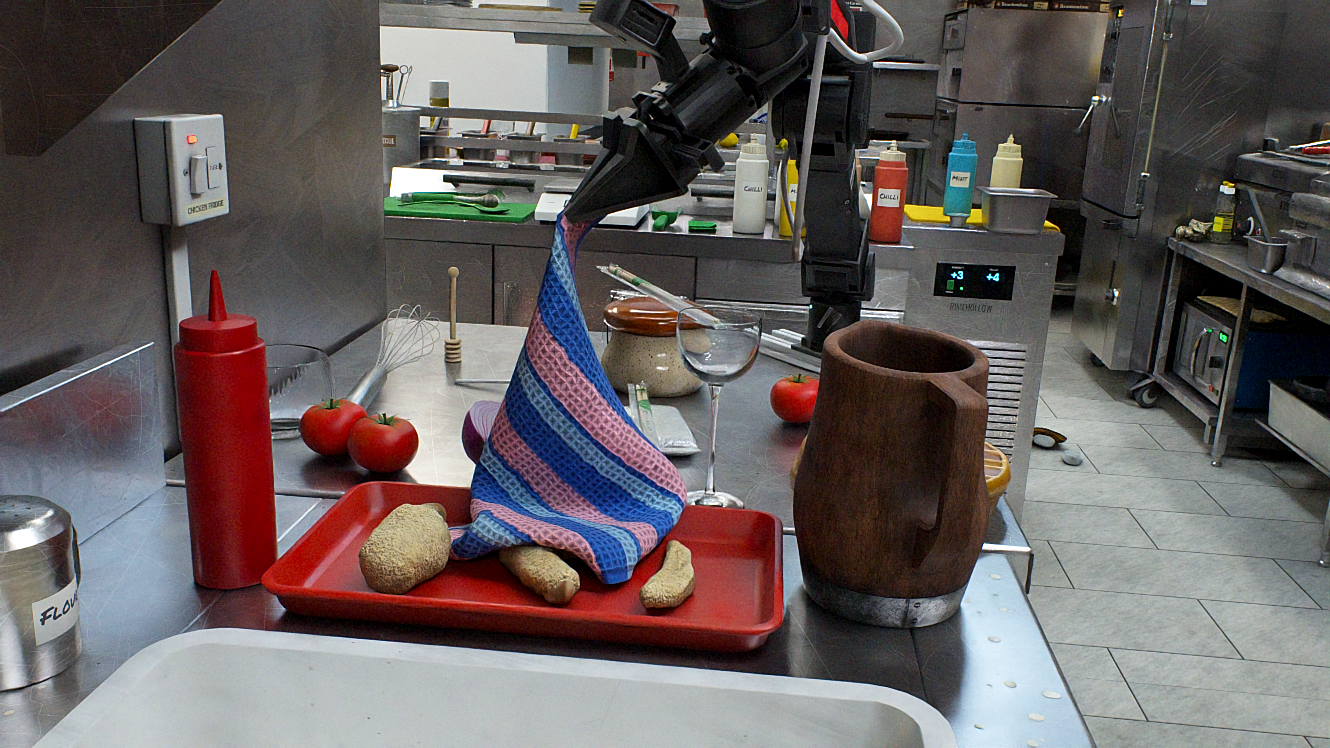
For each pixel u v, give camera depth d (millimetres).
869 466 714
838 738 652
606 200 800
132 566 778
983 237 2894
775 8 739
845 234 1209
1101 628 2679
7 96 751
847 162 1092
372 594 700
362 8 1380
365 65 1402
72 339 847
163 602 731
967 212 3102
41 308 809
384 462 942
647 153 791
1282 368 3914
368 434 939
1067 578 2935
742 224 2652
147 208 924
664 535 828
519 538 762
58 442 773
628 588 774
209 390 712
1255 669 2528
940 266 2928
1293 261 3464
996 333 2964
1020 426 3025
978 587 805
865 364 709
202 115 958
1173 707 2359
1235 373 3746
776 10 741
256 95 1116
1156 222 4354
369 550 733
